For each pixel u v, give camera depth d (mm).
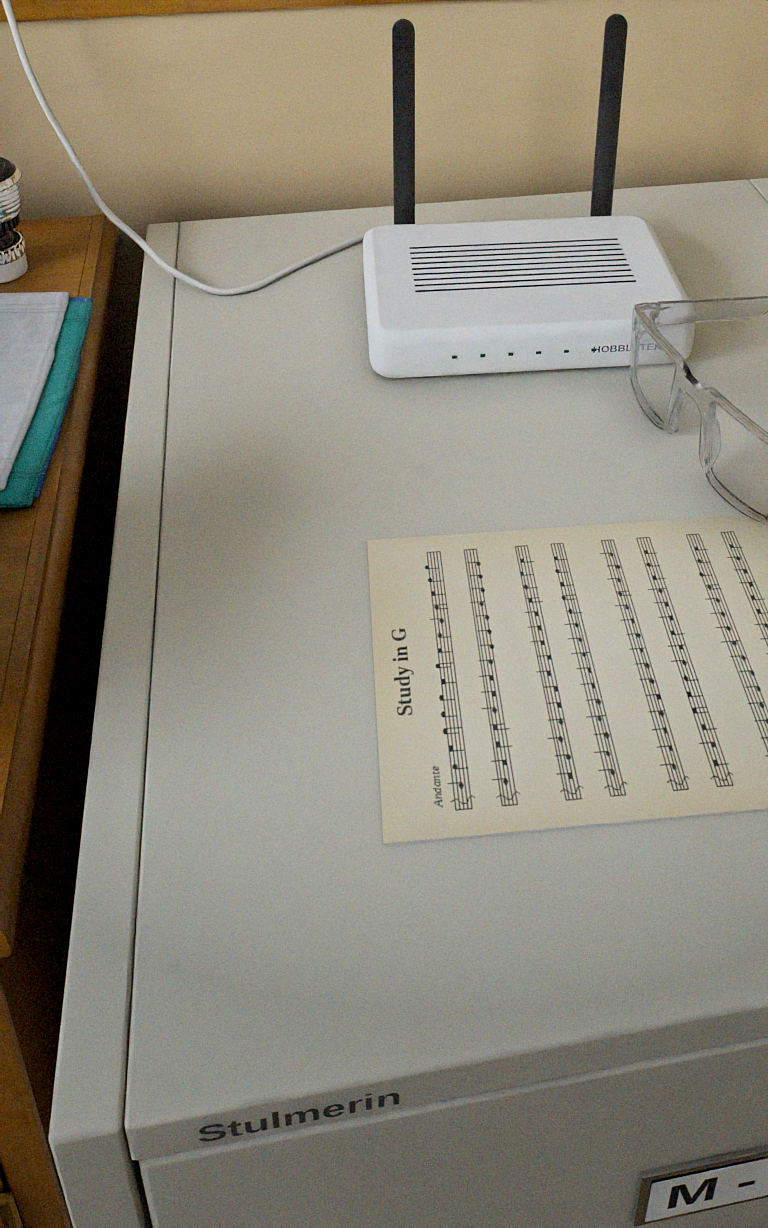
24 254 743
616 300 683
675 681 492
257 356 688
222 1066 366
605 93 744
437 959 395
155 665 497
